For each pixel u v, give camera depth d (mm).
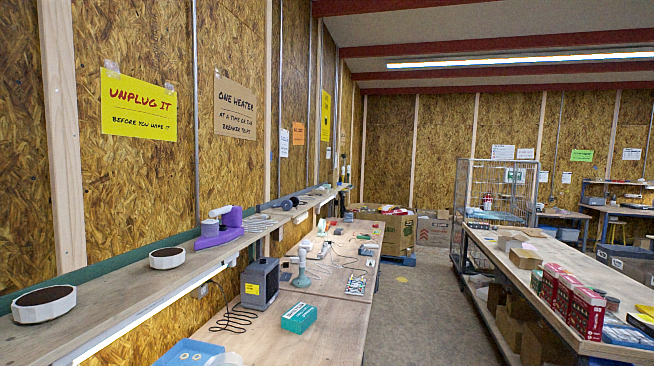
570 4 2629
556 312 1561
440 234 5326
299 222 2601
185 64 1171
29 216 697
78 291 701
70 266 776
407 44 3648
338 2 2646
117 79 892
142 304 670
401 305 3232
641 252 3731
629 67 4054
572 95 5484
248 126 1681
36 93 697
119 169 917
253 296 1435
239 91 1566
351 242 2627
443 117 6100
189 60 1192
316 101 3018
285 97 2210
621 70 4080
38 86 700
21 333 539
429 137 6210
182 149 1182
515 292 2580
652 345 1280
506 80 5221
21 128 673
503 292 2551
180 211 1190
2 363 464
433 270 4260
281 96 2135
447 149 6141
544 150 5689
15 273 678
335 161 4134
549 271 1642
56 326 563
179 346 1128
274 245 2164
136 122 965
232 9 1468
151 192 1043
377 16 2968
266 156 1904
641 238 5022
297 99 2471
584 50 3632
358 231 3012
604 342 1337
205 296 1384
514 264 2305
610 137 5395
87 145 819
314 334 1274
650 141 5251
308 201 2118
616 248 3824
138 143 979
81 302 652
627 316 1464
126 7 910
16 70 659
